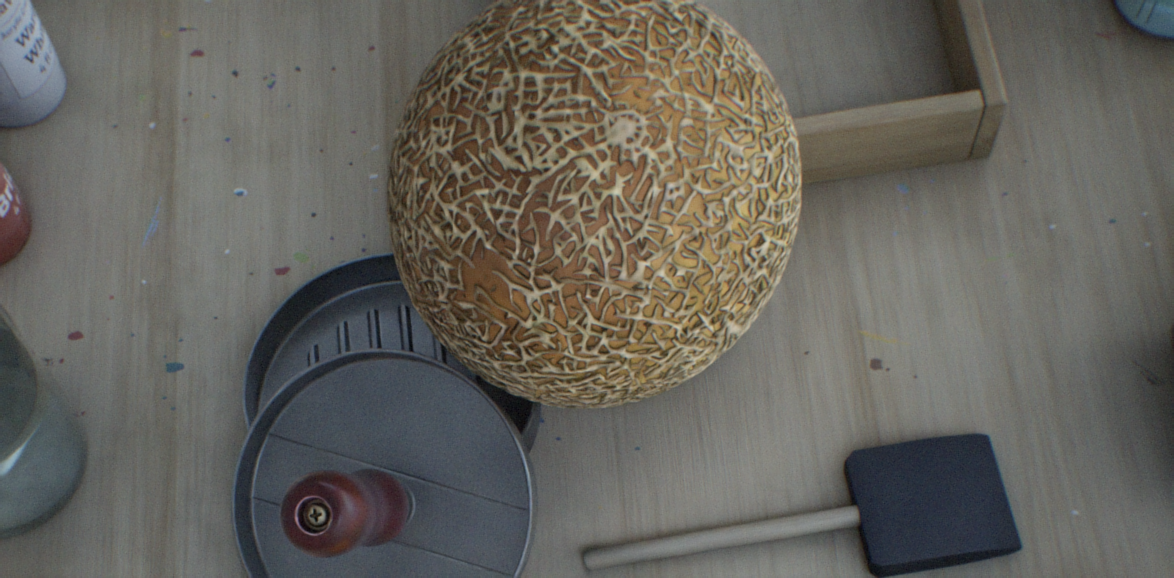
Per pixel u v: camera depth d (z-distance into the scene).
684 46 0.530
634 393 0.574
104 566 0.645
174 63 0.741
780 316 0.657
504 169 0.522
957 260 0.658
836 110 0.685
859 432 0.633
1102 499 0.611
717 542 0.612
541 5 0.539
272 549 0.621
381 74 0.726
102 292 0.697
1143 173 0.664
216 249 0.699
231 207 0.707
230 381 0.672
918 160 0.671
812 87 0.691
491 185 0.525
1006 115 0.682
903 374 0.640
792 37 0.702
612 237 0.520
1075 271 0.650
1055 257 0.653
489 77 0.530
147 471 0.660
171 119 0.729
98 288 0.698
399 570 0.611
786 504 0.624
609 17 0.531
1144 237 0.653
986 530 0.600
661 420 0.644
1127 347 0.635
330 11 0.743
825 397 0.640
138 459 0.663
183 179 0.715
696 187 0.522
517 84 0.525
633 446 0.641
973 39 0.657
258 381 0.662
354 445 0.612
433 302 0.562
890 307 0.653
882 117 0.647
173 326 0.686
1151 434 0.619
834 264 0.663
